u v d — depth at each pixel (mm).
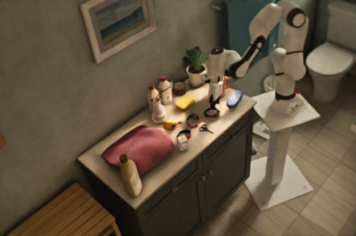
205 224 2581
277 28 2875
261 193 2704
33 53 1564
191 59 2255
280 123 2188
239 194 2736
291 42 1925
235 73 1848
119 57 1949
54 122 1820
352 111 3239
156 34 2074
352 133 3045
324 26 3554
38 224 1894
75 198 2000
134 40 1946
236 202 2687
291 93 2153
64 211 1943
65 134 1908
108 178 1896
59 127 1857
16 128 1666
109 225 1955
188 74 2308
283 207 2607
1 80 1504
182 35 2240
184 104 2205
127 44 1922
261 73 3229
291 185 2723
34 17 1490
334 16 3182
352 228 2407
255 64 3077
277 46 3000
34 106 1690
